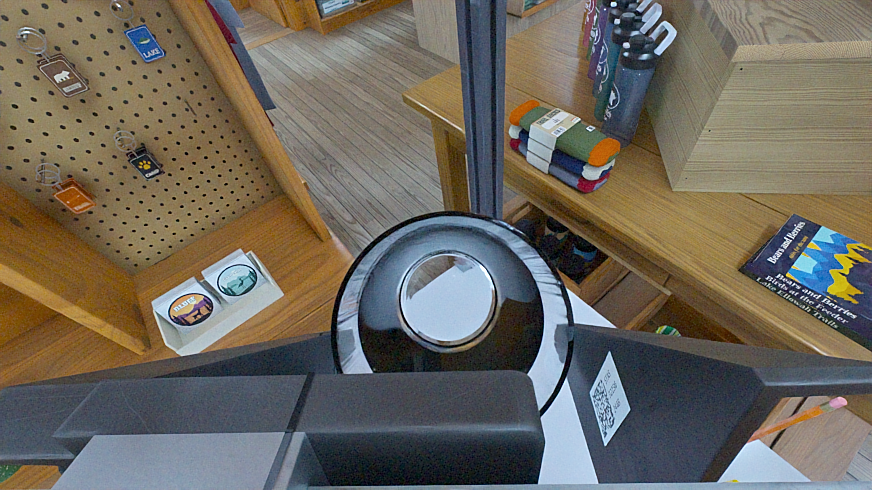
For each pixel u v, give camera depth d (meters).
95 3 0.574
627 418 0.084
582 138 0.754
